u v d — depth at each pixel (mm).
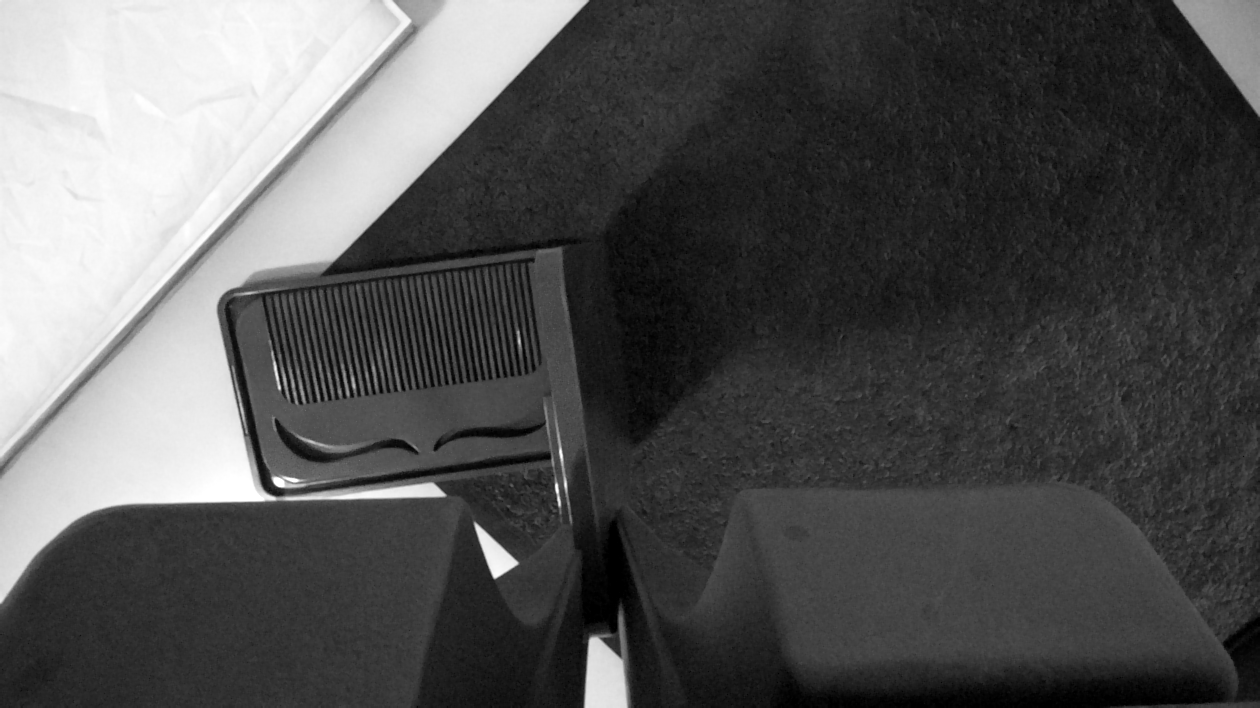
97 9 180
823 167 205
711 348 211
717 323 210
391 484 208
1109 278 215
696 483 217
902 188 207
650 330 210
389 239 202
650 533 117
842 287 211
